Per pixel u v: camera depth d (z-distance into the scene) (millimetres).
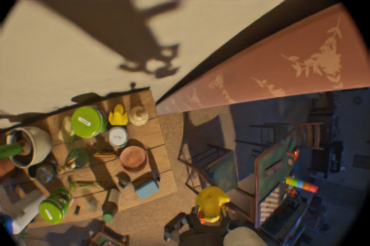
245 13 159
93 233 1025
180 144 1401
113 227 1117
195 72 494
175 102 705
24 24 62
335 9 60
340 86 102
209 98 420
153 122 528
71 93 311
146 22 152
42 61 132
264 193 911
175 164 1381
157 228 1299
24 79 140
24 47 87
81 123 325
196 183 1476
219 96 370
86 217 413
